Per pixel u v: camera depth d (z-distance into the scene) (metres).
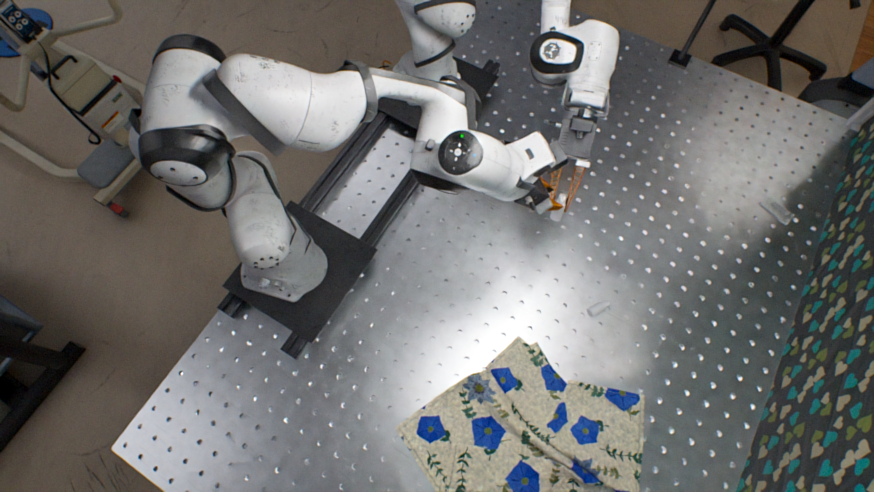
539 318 1.290
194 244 2.292
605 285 1.320
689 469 1.142
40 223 2.354
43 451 1.951
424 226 1.400
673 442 1.165
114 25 2.852
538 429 1.163
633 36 1.659
